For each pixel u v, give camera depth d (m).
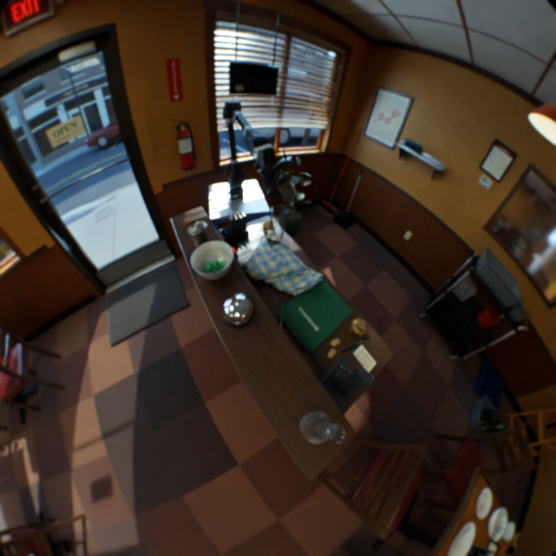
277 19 0.717
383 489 0.455
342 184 2.607
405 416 1.185
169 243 1.735
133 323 1.408
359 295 1.897
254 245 0.876
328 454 0.296
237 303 0.422
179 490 0.759
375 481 0.538
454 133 1.065
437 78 0.886
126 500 0.597
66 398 0.864
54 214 0.804
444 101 0.971
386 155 1.823
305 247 2.231
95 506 0.467
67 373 0.984
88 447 0.723
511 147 0.661
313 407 0.355
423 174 1.556
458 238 1.483
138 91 0.700
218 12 0.546
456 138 1.073
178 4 0.398
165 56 0.631
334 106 1.655
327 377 0.533
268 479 0.903
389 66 1.166
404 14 0.467
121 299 1.521
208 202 1.722
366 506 0.457
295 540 0.632
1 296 0.581
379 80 1.354
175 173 1.306
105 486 0.600
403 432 1.105
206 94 0.988
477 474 0.368
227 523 0.675
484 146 0.878
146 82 0.689
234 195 1.124
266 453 1.012
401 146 1.485
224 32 0.696
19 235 0.589
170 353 1.335
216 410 1.147
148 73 0.653
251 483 0.875
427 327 1.734
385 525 0.300
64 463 0.552
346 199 2.676
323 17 0.790
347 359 0.601
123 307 1.479
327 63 1.215
